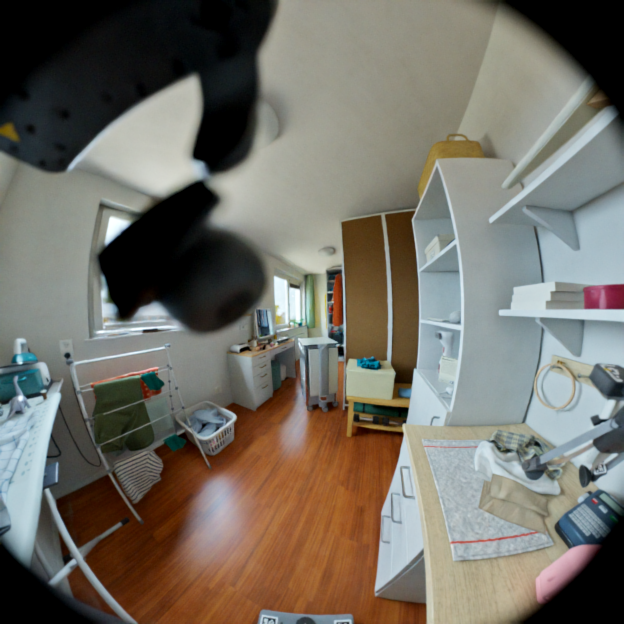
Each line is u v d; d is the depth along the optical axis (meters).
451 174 0.375
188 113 0.416
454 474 0.248
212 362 1.628
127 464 0.458
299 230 1.883
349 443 1.162
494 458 0.216
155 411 0.882
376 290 1.486
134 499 0.393
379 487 0.721
